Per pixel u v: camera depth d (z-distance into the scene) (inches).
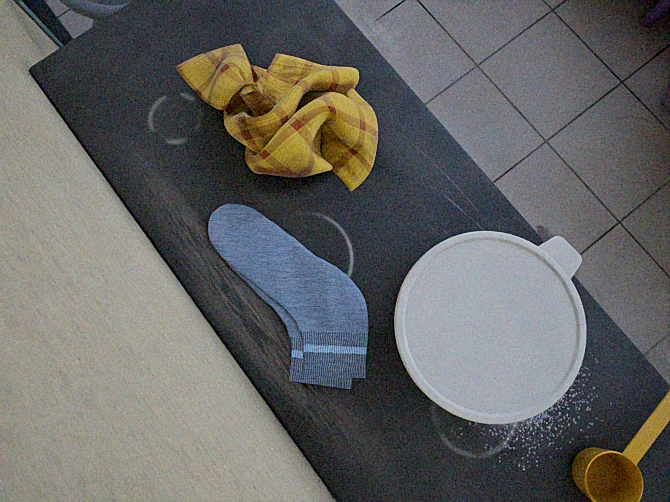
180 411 9.90
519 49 55.30
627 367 17.45
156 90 19.52
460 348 13.60
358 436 17.04
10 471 4.92
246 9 20.19
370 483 16.75
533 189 52.21
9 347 6.29
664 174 52.48
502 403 13.33
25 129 13.74
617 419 17.12
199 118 19.29
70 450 5.98
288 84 19.37
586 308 17.84
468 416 13.20
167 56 19.80
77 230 11.83
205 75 19.47
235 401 14.00
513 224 18.44
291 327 17.64
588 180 52.38
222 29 20.02
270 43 19.89
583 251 50.94
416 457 16.91
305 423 17.13
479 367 13.51
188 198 18.68
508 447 16.96
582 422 17.10
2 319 6.57
